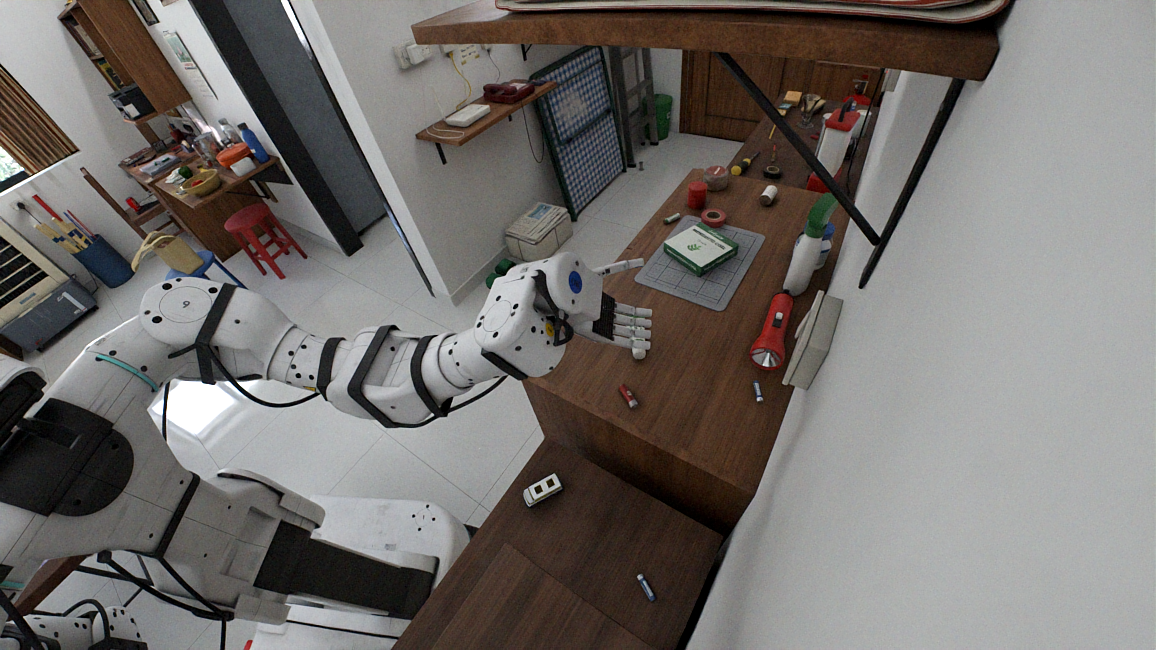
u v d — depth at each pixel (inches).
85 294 106.88
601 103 103.49
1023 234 3.96
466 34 13.16
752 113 117.50
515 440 67.06
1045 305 3.17
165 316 18.88
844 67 69.59
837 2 8.34
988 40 6.86
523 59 81.28
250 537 25.96
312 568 30.01
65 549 14.33
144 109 91.26
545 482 29.69
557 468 31.54
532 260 95.51
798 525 9.46
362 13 52.95
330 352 23.34
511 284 19.96
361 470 66.49
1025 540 2.41
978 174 6.03
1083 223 2.96
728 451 26.03
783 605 7.61
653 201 108.45
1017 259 3.93
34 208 101.27
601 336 25.92
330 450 69.70
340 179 104.01
